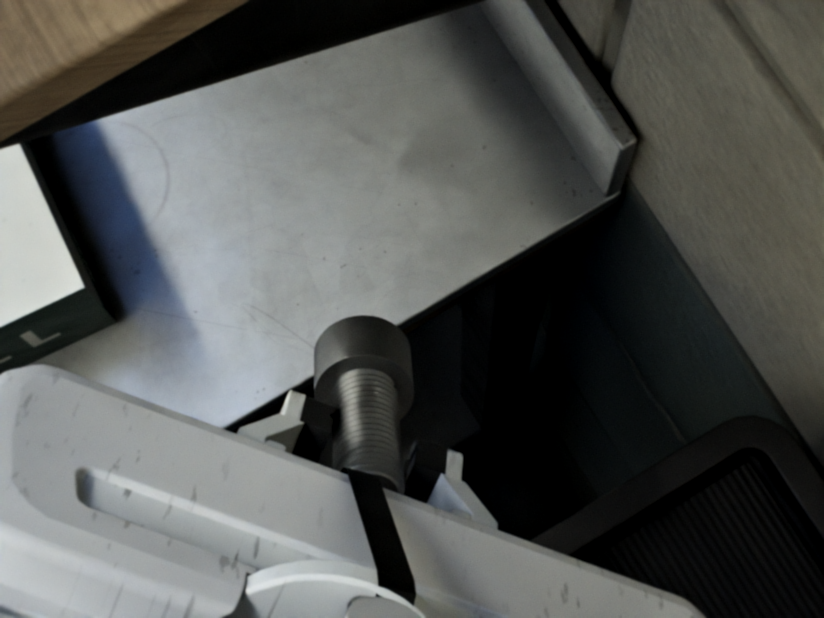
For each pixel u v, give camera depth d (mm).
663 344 859
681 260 746
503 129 756
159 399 732
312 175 753
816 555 622
